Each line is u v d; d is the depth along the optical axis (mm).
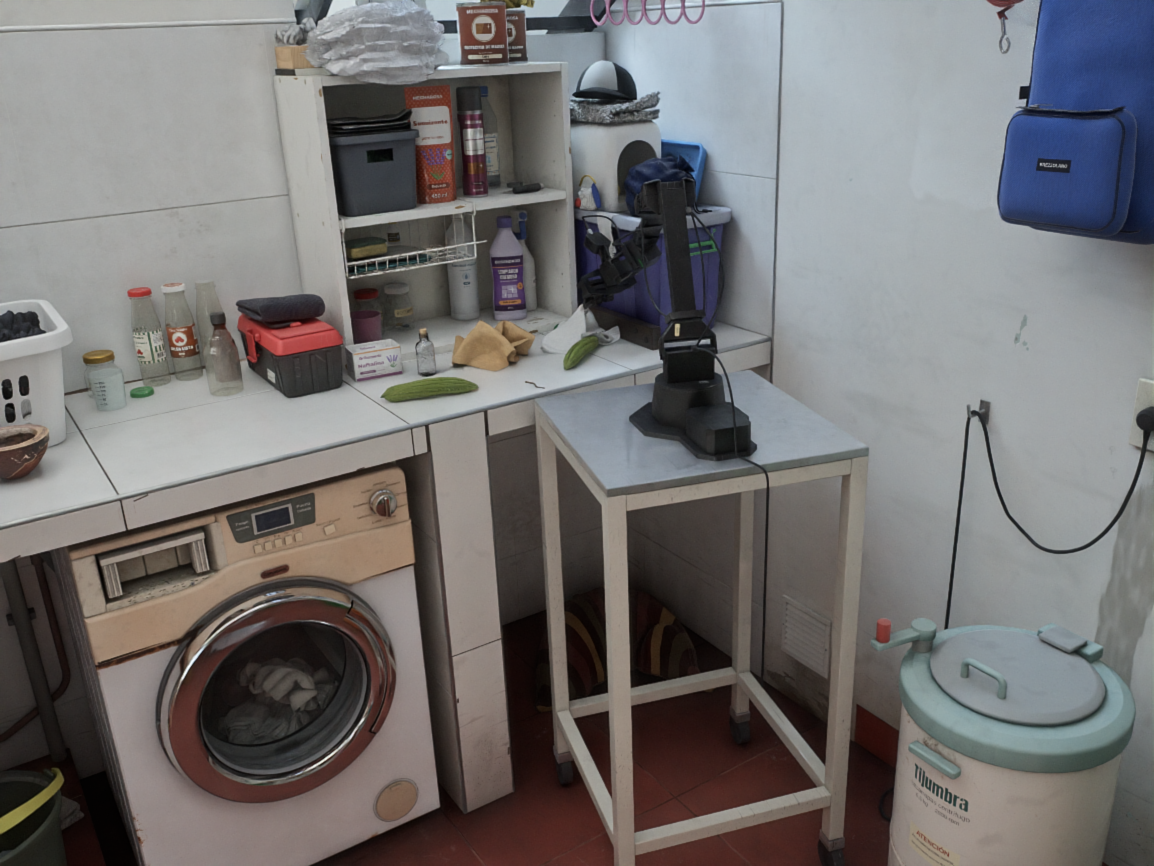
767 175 2309
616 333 2462
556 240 2548
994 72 1789
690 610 2974
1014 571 1996
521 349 2337
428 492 2051
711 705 2663
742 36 2274
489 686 2254
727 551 2759
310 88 2087
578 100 2463
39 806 1812
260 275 2375
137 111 2141
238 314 2373
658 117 2443
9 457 1734
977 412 1945
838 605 1903
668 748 2511
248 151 2283
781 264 2336
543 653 2757
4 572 2211
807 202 2226
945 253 1960
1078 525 1856
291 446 1886
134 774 1896
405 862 2197
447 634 2154
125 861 2231
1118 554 1802
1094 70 1491
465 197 2422
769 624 2679
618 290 2322
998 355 1914
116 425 2029
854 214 2124
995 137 1816
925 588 2198
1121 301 1694
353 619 2000
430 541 2104
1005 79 1775
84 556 1732
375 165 2203
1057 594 1927
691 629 2993
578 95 2471
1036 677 1678
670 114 2540
